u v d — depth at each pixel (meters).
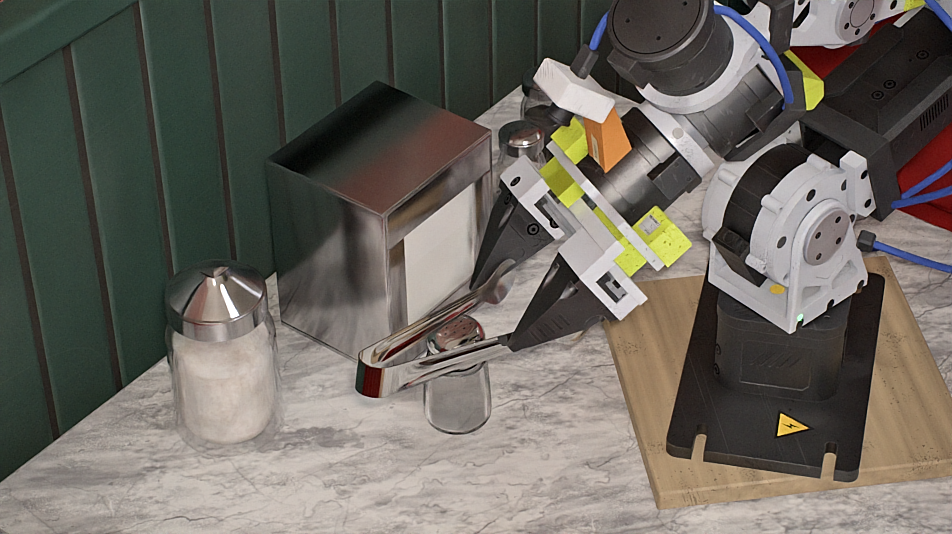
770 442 1.490
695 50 1.262
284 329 1.629
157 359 1.686
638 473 1.507
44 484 1.509
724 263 1.513
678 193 1.348
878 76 1.482
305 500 1.493
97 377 1.636
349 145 1.549
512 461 1.518
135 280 1.627
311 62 1.700
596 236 1.298
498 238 1.400
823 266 1.461
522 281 1.667
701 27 1.255
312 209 1.535
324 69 1.718
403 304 1.554
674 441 1.492
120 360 1.650
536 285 1.663
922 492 1.489
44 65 1.463
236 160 1.671
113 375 1.651
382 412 1.558
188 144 1.616
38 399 1.590
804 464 1.473
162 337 1.681
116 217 1.582
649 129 1.331
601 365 1.593
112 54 1.512
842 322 1.484
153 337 1.672
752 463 1.482
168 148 1.599
